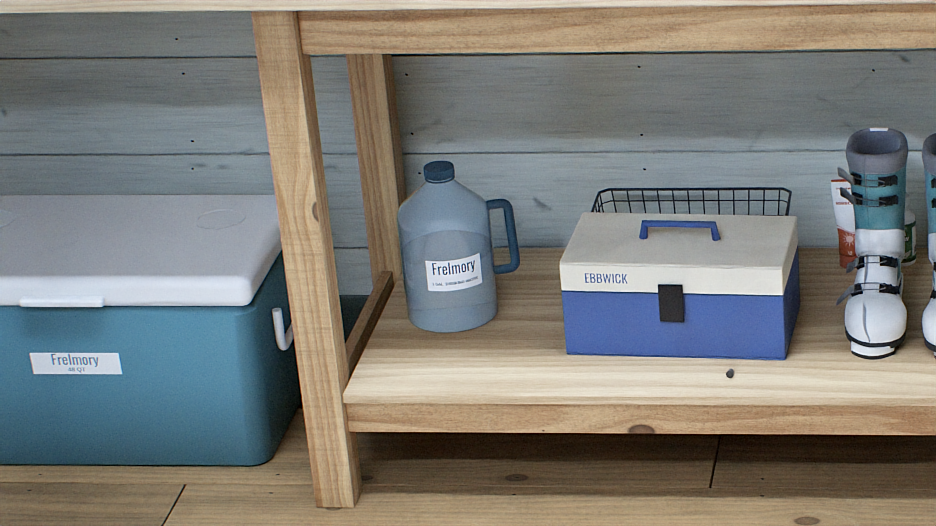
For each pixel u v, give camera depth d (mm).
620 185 4636
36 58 4648
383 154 4538
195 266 4289
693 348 4226
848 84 4507
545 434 4460
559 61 4543
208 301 4259
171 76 4632
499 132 4615
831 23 3830
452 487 4310
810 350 4239
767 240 4229
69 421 4397
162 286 4255
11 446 4433
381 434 4489
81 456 4429
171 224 4449
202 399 4349
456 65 4567
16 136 4716
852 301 4234
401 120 4624
